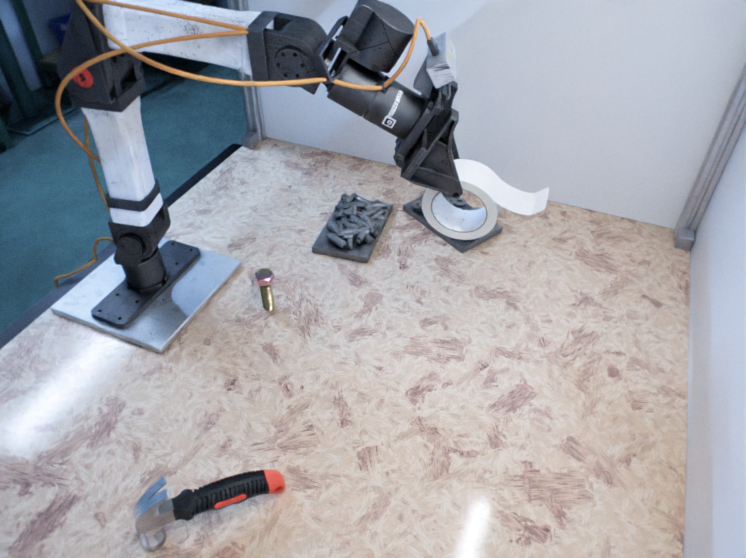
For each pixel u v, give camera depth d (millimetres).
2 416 766
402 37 609
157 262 908
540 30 962
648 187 1057
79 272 991
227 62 650
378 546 643
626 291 958
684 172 1013
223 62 651
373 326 896
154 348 847
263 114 1308
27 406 779
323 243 1027
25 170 2698
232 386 808
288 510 673
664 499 685
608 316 914
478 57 1032
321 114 1245
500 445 740
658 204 1069
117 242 852
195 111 3159
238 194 1167
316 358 847
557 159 1094
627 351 859
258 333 883
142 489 691
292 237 1062
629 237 1068
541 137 1079
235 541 646
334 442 742
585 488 696
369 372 828
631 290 960
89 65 607
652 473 710
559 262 1013
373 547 642
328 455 728
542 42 972
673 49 900
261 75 645
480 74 1050
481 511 674
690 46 888
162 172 2686
